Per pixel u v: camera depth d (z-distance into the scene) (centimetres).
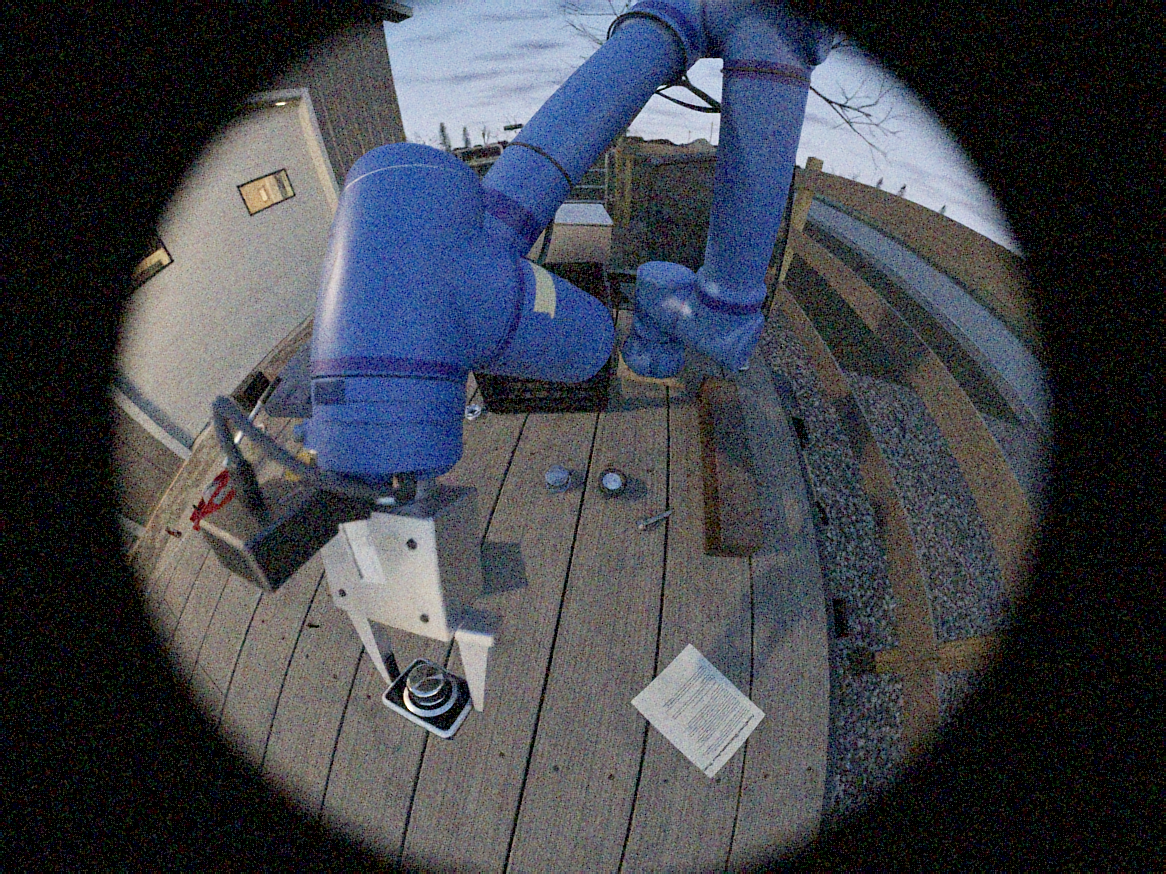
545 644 44.3
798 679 36.4
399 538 13.7
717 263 47.2
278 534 6.9
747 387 82.7
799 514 57.2
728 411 64.8
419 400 13.3
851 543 100.3
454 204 12.9
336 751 27.0
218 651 31.6
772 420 74.5
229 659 31.5
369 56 158.5
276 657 35.5
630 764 31.0
